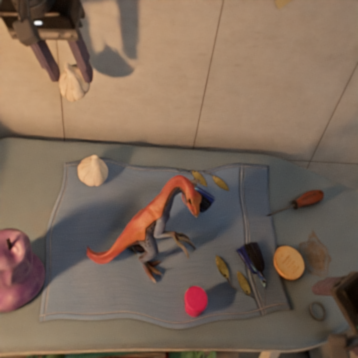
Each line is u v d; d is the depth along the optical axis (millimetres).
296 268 919
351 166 1172
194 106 1001
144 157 1026
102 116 1005
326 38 906
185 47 897
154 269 873
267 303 879
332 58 940
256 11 855
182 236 816
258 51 915
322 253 960
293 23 878
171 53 904
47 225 901
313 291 821
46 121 1006
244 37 890
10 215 902
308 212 1012
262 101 1004
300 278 922
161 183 991
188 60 918
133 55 902
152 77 941
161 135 1055
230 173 1034
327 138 1097
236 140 1082
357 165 1170
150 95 973
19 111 983
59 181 959
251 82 966
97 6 829
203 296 834
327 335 876
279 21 873
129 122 1022
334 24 887
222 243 935
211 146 1090
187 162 1037
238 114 1025
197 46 897
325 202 1034
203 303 827
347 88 996
